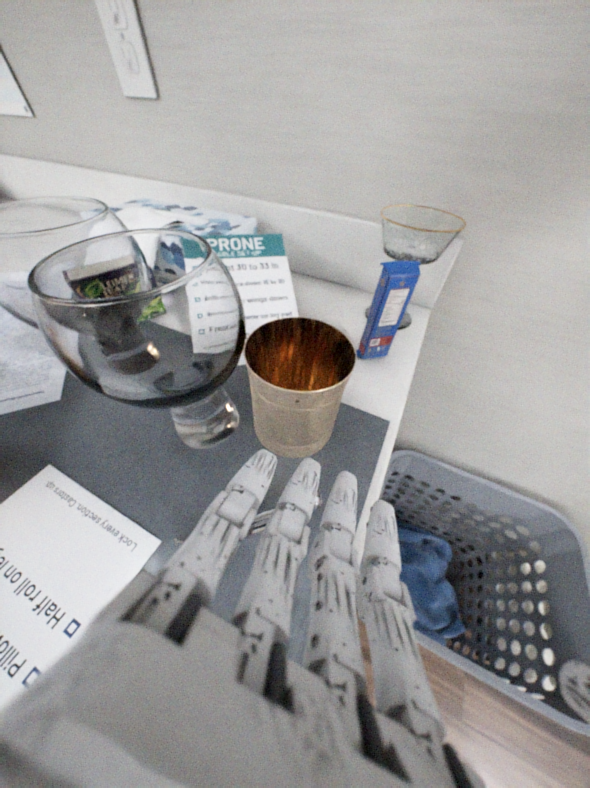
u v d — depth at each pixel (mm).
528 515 598
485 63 241
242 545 182
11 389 262
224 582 167
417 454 636
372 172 335
